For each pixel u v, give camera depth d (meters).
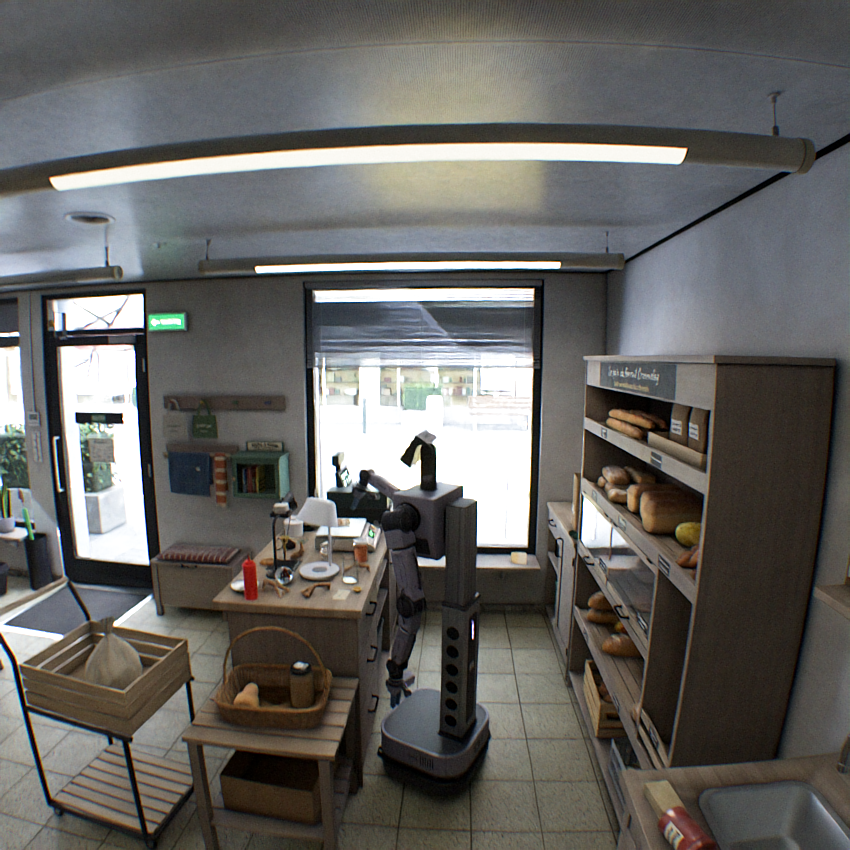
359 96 1.150
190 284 3.853
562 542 3.292
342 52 0.961
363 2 0.804
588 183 1.739
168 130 1.279
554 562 3.591
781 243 1.552
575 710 2.732
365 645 2.298
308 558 2.638
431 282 3.712
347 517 3.208
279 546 2.803
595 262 2.407
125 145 1.350
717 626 1.400
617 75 1.020
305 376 3.905
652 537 1.900
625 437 2.092
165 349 3.926
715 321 2.039
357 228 2.427
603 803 2.059
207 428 3.871
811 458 1.326
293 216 2.195
